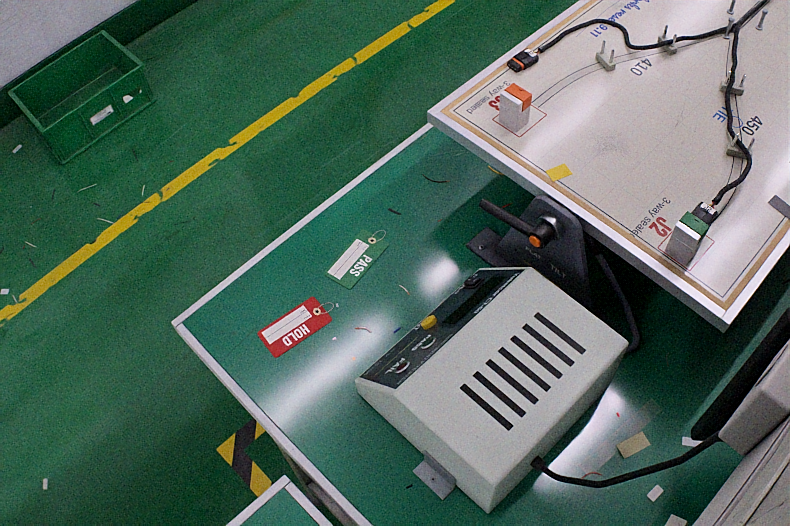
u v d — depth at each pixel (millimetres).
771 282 942
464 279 982
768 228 804
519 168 878
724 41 989
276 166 2184
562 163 878
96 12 2420
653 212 828
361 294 981
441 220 1039
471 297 867
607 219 827
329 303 977
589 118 917
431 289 977
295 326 959
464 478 769
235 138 2262
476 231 1025
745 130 891
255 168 2186
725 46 983
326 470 848
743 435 443
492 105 940
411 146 1122
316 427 880
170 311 1926
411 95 2312
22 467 1696
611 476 817
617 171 865
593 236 837
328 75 2392
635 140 891
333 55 2449
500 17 2507
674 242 774
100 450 1713
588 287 878
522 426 733
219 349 949
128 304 1948
